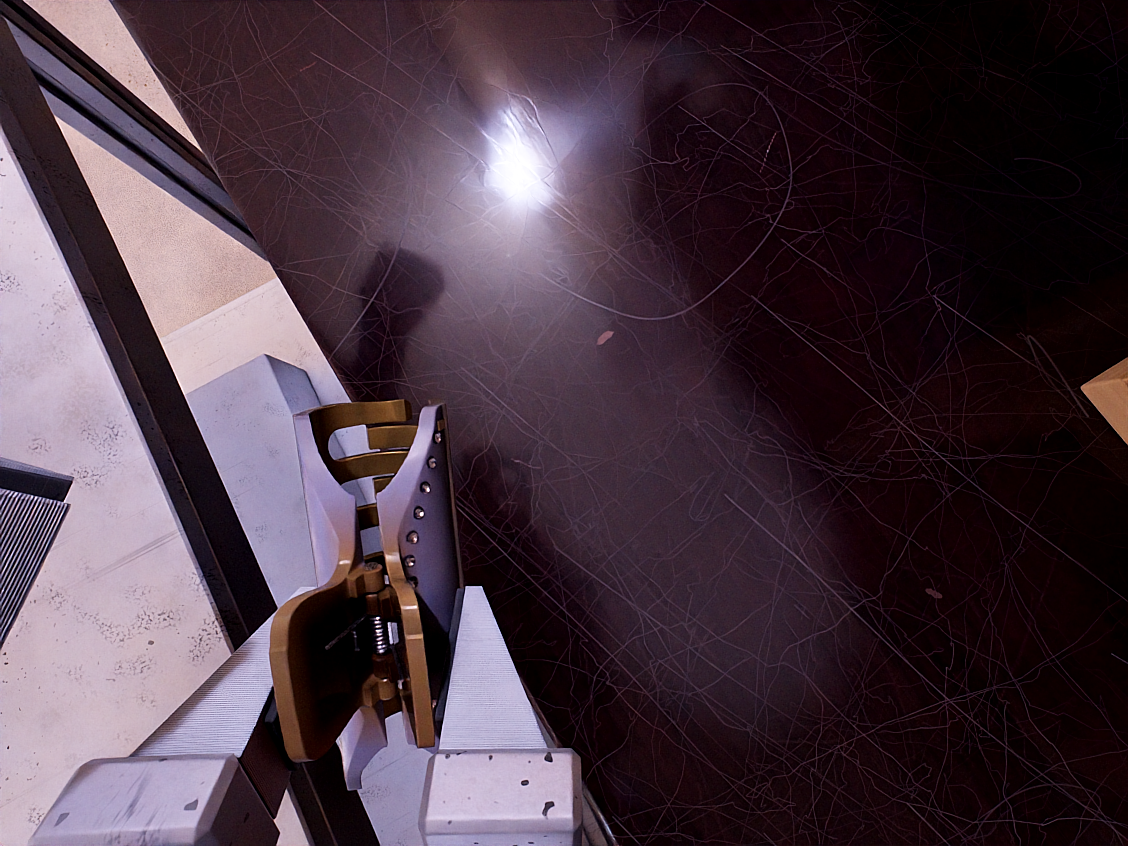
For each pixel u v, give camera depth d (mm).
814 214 214
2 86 351
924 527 199
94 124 479
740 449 205
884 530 199
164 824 88
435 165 223
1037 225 209
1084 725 190
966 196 212
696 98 221
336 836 293
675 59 224
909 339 207
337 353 216
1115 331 204
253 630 310
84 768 94
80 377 306
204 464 342
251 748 102
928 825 188
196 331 830
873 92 218
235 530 338
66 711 286
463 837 89
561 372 211
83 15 1069
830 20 222
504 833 88
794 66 221
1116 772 188
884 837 188
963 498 199
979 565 197
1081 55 216
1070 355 203
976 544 197
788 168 216
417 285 218
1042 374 203
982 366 204
